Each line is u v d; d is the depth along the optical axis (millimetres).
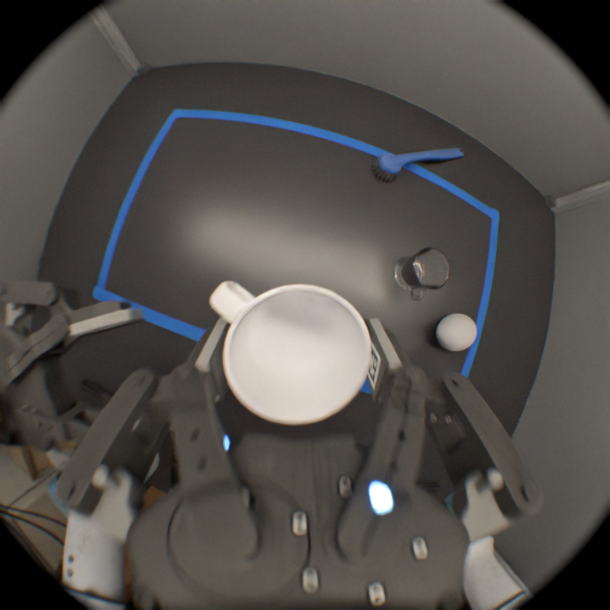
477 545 130
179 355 353
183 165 343
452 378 74
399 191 359
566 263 342
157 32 199
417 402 66
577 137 151
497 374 379
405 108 355
